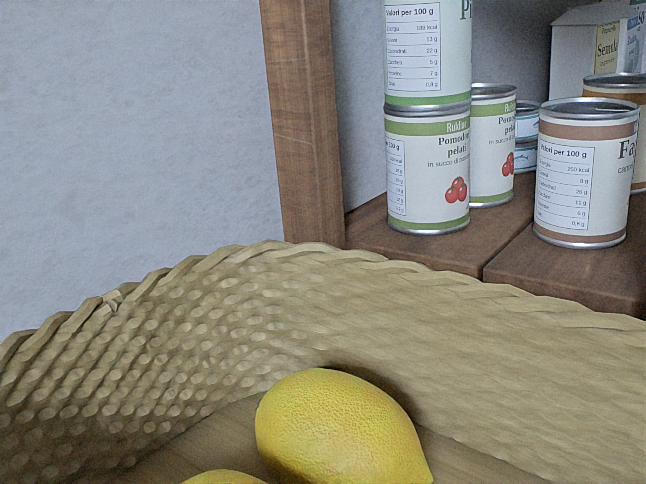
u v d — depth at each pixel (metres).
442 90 0.504
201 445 0.320
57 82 0.373
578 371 0.259
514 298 0.272
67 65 0.377
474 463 0.294
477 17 0.836
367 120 0.658
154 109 0.435
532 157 0.698
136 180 0.433
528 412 0.281
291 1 0.457
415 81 0.503
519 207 0.599
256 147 0.527
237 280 0.345
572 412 0.265
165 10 0.428
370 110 0.660
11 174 0.360
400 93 0.515
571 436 0.267
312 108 0.483
